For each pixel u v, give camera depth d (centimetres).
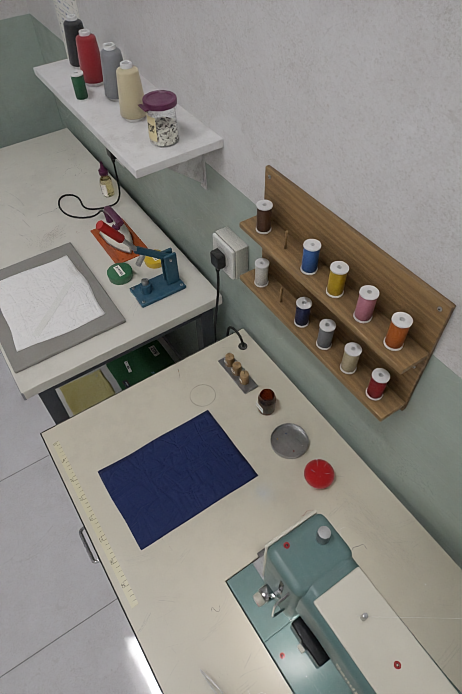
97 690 144.4
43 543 171.1
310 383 115.9
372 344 75.9
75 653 150.3
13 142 198.5
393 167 65.6
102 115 106.7
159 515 99.7
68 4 138.1
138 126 103.3
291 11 68.5
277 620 87.3
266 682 82.0
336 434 110.7
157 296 131.8
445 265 65.5
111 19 119.0
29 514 177.6
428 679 58.2
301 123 77.3
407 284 71.8
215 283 138.6
